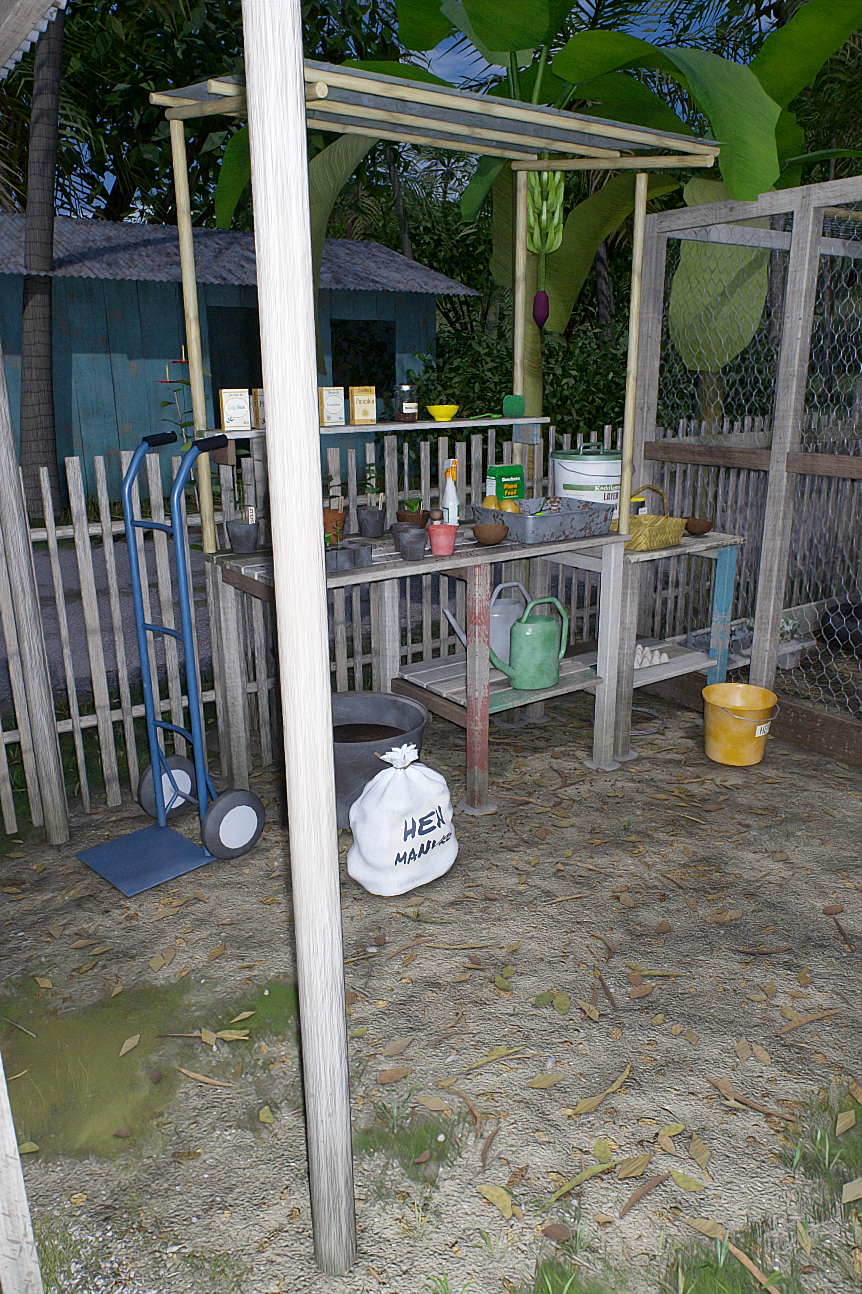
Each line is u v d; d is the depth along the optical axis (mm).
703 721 3715
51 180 8733
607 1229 1526
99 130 13569
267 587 2576
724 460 3521
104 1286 1438
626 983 2142
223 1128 1740
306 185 1015
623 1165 1645
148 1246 1504
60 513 9459
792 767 3293
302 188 1011
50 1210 1570
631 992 2107
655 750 3453
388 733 3033
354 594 3346
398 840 2445
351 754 2754
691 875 2596
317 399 1091
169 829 2871
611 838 2807
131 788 3031
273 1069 1887
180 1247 1502
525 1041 1959
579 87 5032
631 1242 1503
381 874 2464
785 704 3491
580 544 2959
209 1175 1637
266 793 3132
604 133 2371
